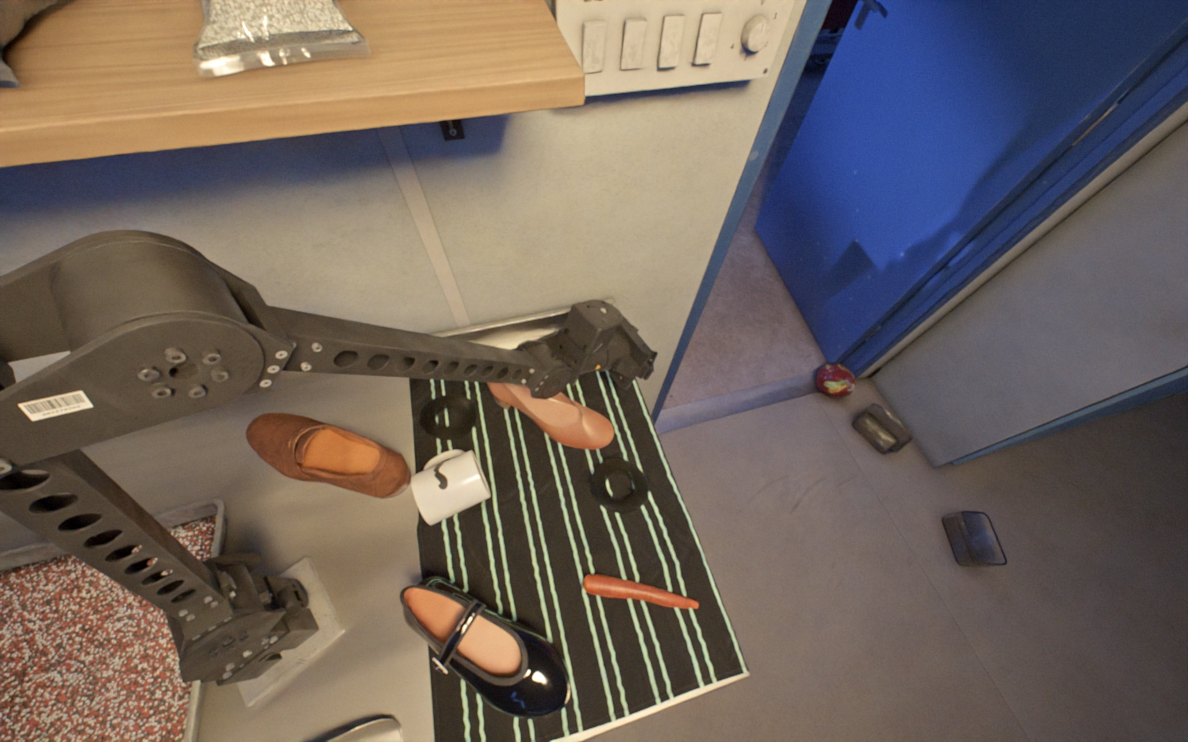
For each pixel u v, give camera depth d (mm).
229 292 246
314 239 547
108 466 674
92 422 202
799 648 1278
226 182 461
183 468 678
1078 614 1360
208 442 702
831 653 1275
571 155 549
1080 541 1482
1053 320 1148
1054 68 945
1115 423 1739
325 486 672
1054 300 1137
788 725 1181
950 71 1166
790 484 1545
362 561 618
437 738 519
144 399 211
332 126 253
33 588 571
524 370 514
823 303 1806
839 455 1613
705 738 1159
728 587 1357
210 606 404
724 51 448
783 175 1962
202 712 523
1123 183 968
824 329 1822
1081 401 1129
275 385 746
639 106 519
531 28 300
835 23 2868
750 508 1493
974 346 1361
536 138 517
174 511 606
